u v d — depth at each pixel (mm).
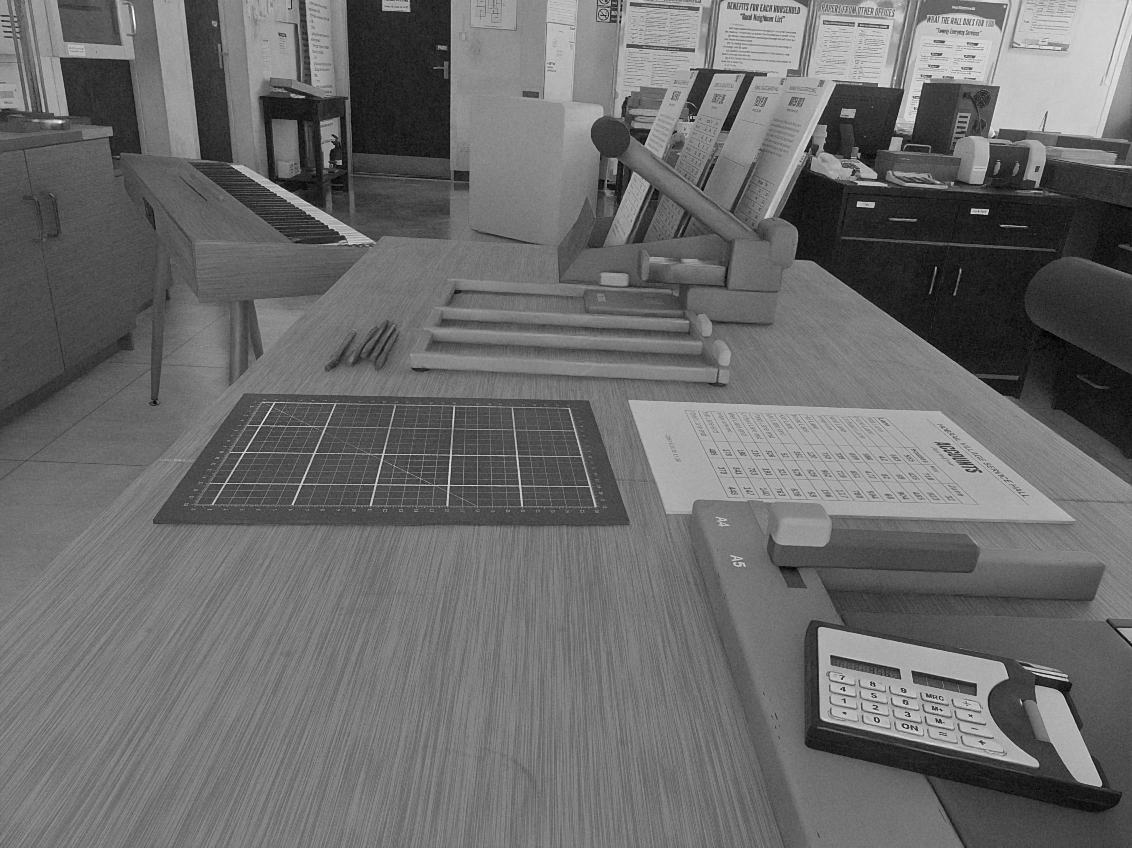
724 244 1041
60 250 2535
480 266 1249
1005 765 315
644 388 799
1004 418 784
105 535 501
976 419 777
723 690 407
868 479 634
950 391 848
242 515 526
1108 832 304
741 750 371
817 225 3114
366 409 698
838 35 7677
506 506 558
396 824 323
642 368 807
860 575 482
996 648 402
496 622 446
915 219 2872
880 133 3560
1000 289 3010
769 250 992
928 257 2957
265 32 6052
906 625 415
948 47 7742
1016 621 424
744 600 427
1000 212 2901
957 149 3183
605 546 525
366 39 7881
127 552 485
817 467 648
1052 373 3518
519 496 572
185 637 418
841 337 1010
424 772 348
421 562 495
